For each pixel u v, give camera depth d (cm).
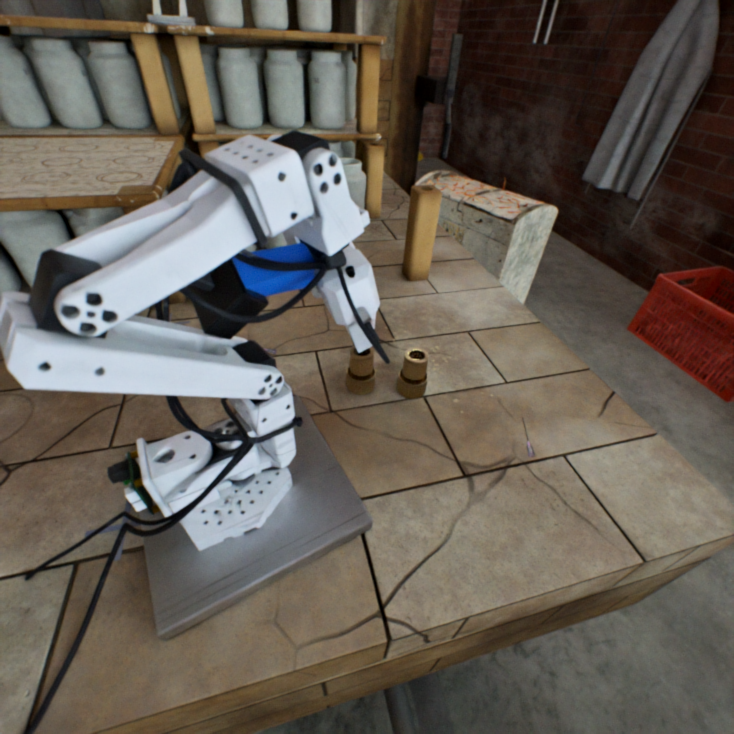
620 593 39.9
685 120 169.6
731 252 160.2
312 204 21.5
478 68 310.9
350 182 74.9
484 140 317.1
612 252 215.2
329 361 50.2
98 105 75.5
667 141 171.6
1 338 16.7
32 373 15.8
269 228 19.7
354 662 29.0
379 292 64.2
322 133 81.6
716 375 139.5
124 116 74.4
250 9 215.6
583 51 214.7
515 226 138.3
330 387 46.6
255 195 18.5
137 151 63.8
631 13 186.0
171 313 56.9
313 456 36.8
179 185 20.9
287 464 33.1
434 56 341.1
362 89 78.0
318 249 24.0
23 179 50.4
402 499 35.7
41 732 23.1
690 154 169.9
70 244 18.1
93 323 16.4
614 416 44.9
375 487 36.5
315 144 20.1
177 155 65.8
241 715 31.0
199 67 69.4
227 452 29.1
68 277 15.9
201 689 24.9
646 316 168.5
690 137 168.9
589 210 226.1
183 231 17.3
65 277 15.8
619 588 37.5
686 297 144.2
